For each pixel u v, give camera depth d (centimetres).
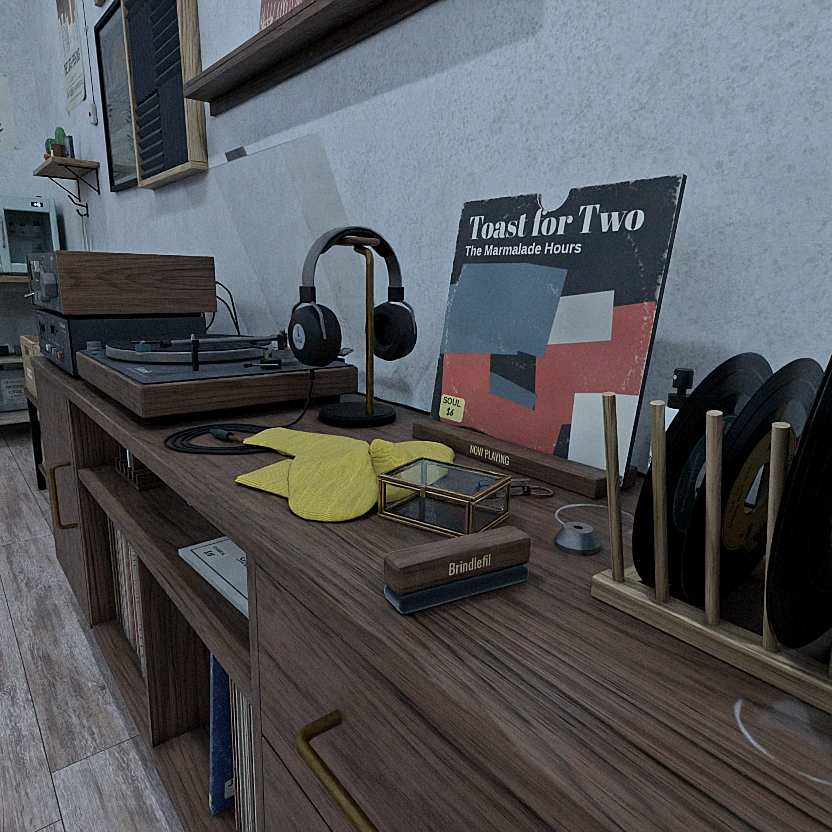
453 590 41.2
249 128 149.4
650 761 28.3
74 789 113.4
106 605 132.7
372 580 44.3
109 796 111.9
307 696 47.9
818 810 26.0
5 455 313.6
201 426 86.5
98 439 125.5
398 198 107.2
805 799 26.5
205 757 96.6
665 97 68.0
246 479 63.2
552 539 51.8
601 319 65.2
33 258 141.1
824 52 56.3
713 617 36.3
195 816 86.4
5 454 315.3
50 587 184.2
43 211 335.2
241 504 58.4
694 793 26.6
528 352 72.8
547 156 81.3
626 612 40.4
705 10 63.8
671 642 37.5
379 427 89.1
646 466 75.4
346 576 44.8
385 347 95.4
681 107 66.8
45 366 140.1
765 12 59.6
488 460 72.6
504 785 30.4
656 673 34.5
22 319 371.0
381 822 40.8
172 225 203.0
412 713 36.2
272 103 138.8
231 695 78.7
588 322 66.4
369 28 105.8
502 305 76.4
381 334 97.9
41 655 152.0
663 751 28.9
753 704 32.2
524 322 73.5
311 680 46.9
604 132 74.3
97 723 129.5
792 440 40.5
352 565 46.5
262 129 144.2
